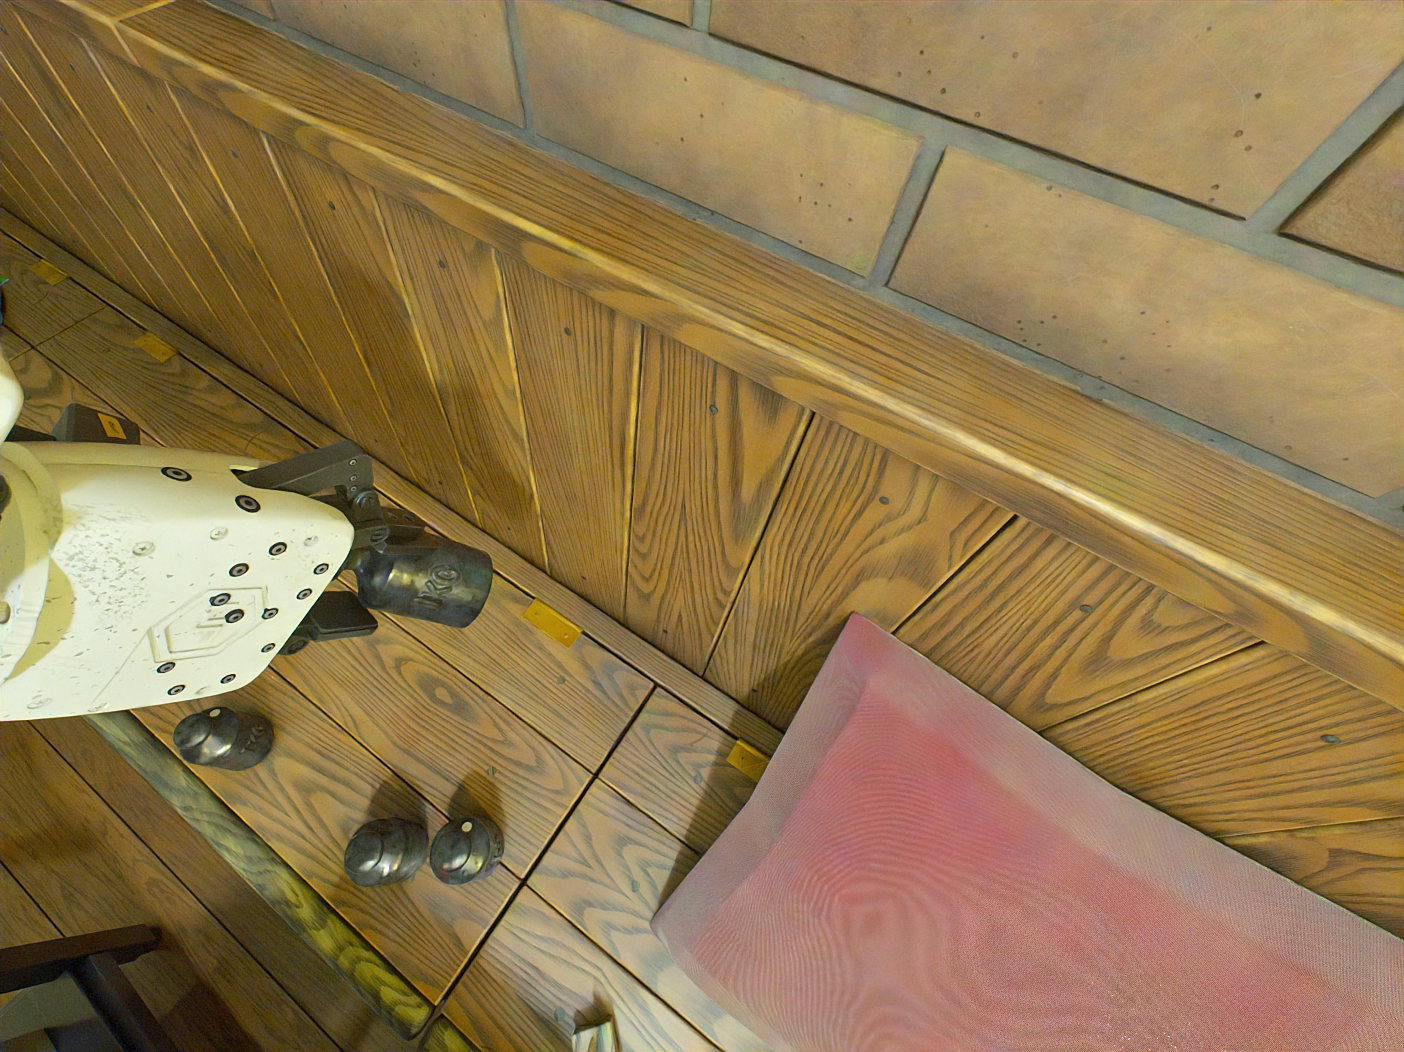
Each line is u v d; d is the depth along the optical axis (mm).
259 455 754
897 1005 382
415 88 367
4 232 962
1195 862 331
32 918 862
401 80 369
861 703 374
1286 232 187
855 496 322
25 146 708
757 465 350
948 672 383
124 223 696
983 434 244
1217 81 171
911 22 201
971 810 349
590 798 571
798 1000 420
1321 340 201
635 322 326
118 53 417
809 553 380
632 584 576
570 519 554
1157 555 231
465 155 330
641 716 612
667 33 255
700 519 426
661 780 582
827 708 397
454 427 560
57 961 699
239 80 361
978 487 258
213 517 193
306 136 357
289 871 533
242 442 763
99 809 935
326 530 233
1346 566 219
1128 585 263
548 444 478
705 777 585
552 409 438
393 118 346
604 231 301
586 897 531
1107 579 267
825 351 264
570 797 571
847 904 383
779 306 278
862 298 284
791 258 303
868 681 375
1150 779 343
